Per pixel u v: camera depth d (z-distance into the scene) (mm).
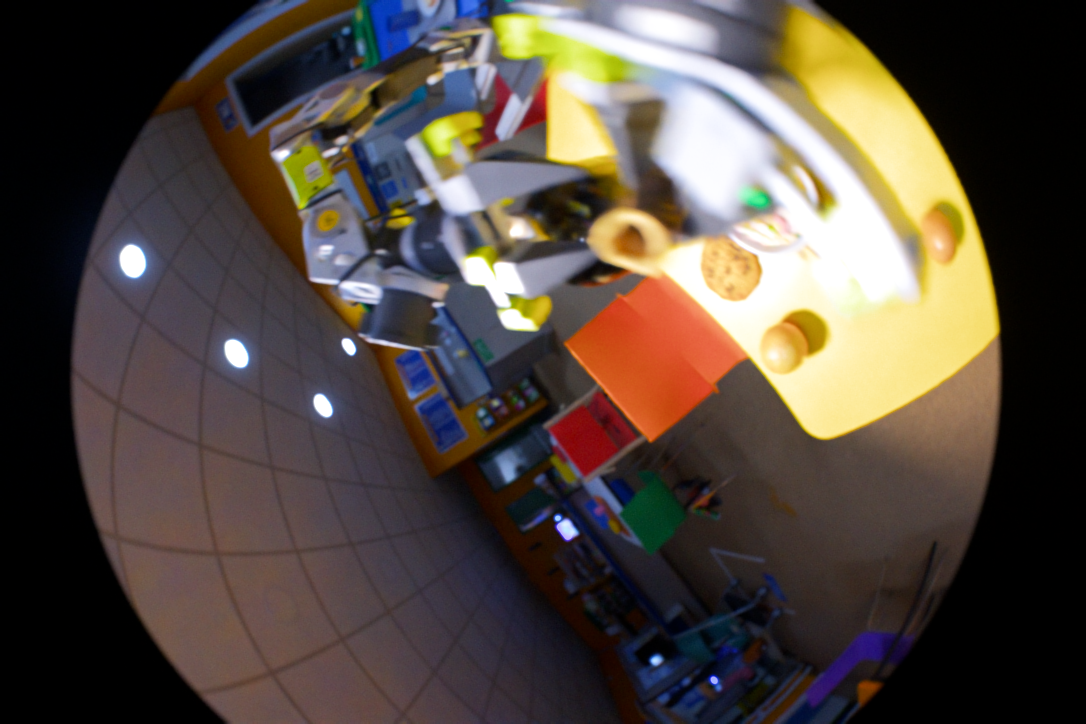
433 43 160
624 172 110
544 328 3005
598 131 316
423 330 218
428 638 1453
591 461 1290
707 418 1534
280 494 1186
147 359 394
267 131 1279
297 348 2340
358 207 3062
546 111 642
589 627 5022
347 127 179
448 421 4912
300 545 1087
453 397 3089
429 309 220
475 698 1143
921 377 85
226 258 1324
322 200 164
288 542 1008
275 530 966
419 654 1212
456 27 159
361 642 916
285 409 1703
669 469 2357
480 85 379
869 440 533
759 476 1280
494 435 4805
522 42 55
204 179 813
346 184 2661
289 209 2327
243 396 1233
